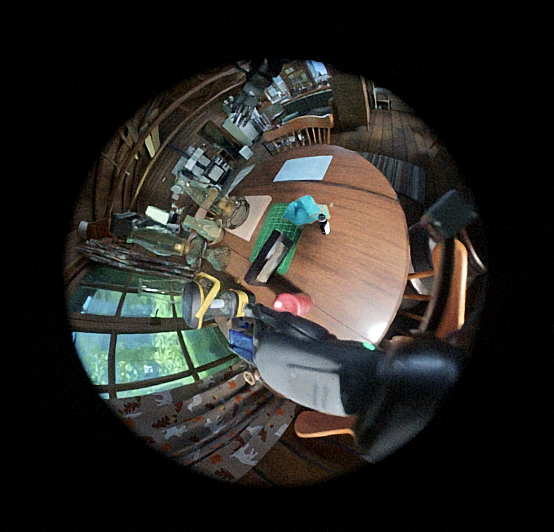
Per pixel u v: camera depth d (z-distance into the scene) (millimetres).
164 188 2051
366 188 233
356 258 243
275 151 1782
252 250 445
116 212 725
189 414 115
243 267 459
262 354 63
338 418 120
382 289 198
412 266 280
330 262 280
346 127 882
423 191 396
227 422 154
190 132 1434
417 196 454
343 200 274
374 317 198
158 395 104
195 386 204
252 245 451
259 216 444
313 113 827
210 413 145
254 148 2528
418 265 242
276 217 402
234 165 2962
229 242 555
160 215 1909
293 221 357
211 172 2420
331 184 300
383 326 180
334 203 290
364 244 234
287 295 213
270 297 365
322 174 318
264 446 95
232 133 2249
